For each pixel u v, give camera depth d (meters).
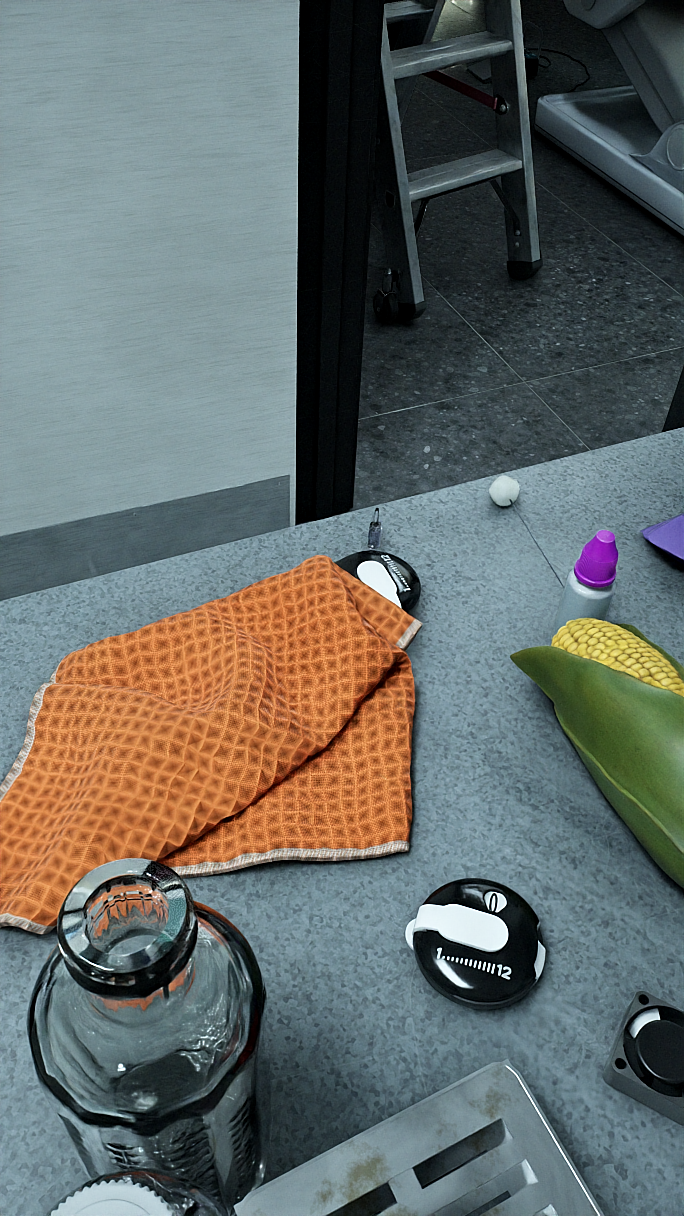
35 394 1.466
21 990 0.358
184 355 1.514
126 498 1.660
